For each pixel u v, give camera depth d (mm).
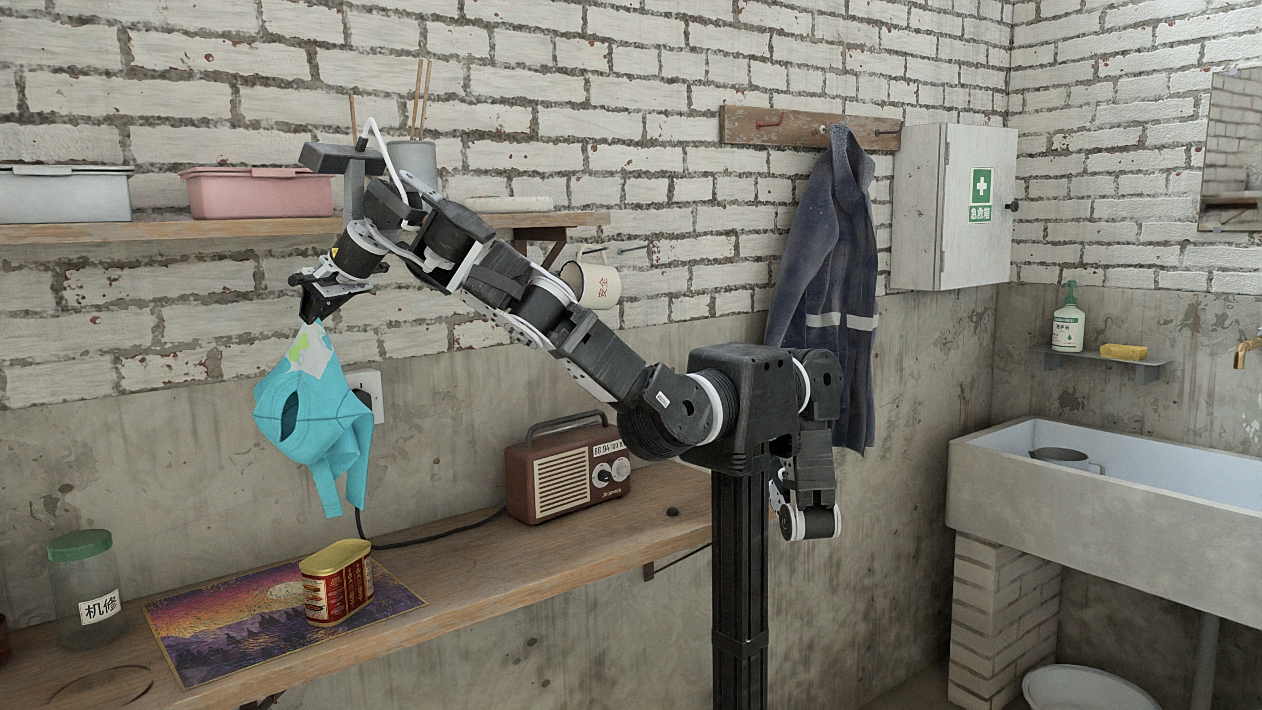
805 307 1854
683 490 1548
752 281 1835
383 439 1351
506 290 935
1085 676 2288
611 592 1695
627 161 1584
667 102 1624
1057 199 2295
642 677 1780
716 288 1771
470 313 1422
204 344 1173
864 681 2309
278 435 991
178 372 1157
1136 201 2131
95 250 1079
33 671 971
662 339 1691
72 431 1086
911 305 2213
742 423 1067
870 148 1988
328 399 980
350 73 1247
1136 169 2122
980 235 2101
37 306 1049
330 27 1221
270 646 1013
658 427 990
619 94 1552
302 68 1205
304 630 1051
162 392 1145
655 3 1576
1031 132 2331
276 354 1235
